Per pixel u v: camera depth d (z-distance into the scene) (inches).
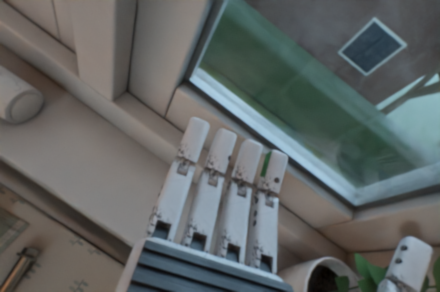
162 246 3.84
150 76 10.65
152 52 9.57
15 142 10.82
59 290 14.56
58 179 10.86
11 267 14.15
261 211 5.57
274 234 5.35
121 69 10.15
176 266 3.65
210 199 5.27
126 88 11.84
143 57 10.01
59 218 37.39
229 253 4.85
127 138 13.11
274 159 6.11
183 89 10.55
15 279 13.43
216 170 5.74
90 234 31.62
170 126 12.24
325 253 12.66
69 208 22.06
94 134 12.46
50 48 11.43
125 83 11.37
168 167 13.33
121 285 3.44
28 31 11.36
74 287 14.91
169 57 9.34
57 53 11.47
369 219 10.64
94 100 12.07
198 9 7.41
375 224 10.66
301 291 9.87
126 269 3.69
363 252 12.68
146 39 9.24
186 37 8.33
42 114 11.84
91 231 27.99
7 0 11.57
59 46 11.68
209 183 5.65
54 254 15.23
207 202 5.20
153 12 8.24
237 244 4.91
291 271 11.51
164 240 4.11
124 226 11.11
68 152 11.55
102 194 11.33
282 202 12.90
